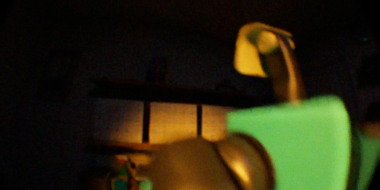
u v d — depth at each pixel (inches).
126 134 22.63
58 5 17.89
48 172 15.76
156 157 3.99
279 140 3.12
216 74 43.45
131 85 26.95
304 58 37.55
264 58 9.12
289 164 2.49
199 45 43.70
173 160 3.49
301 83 5.38
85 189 13.46
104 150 25.16
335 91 23.46
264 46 7.53
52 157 17.77
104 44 30.41
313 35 29.36
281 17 28.15
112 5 27.18
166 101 34.50
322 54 27.83
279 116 3.30
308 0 16.49
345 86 18.95
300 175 2.00
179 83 37.17
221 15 34.55
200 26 41.57
